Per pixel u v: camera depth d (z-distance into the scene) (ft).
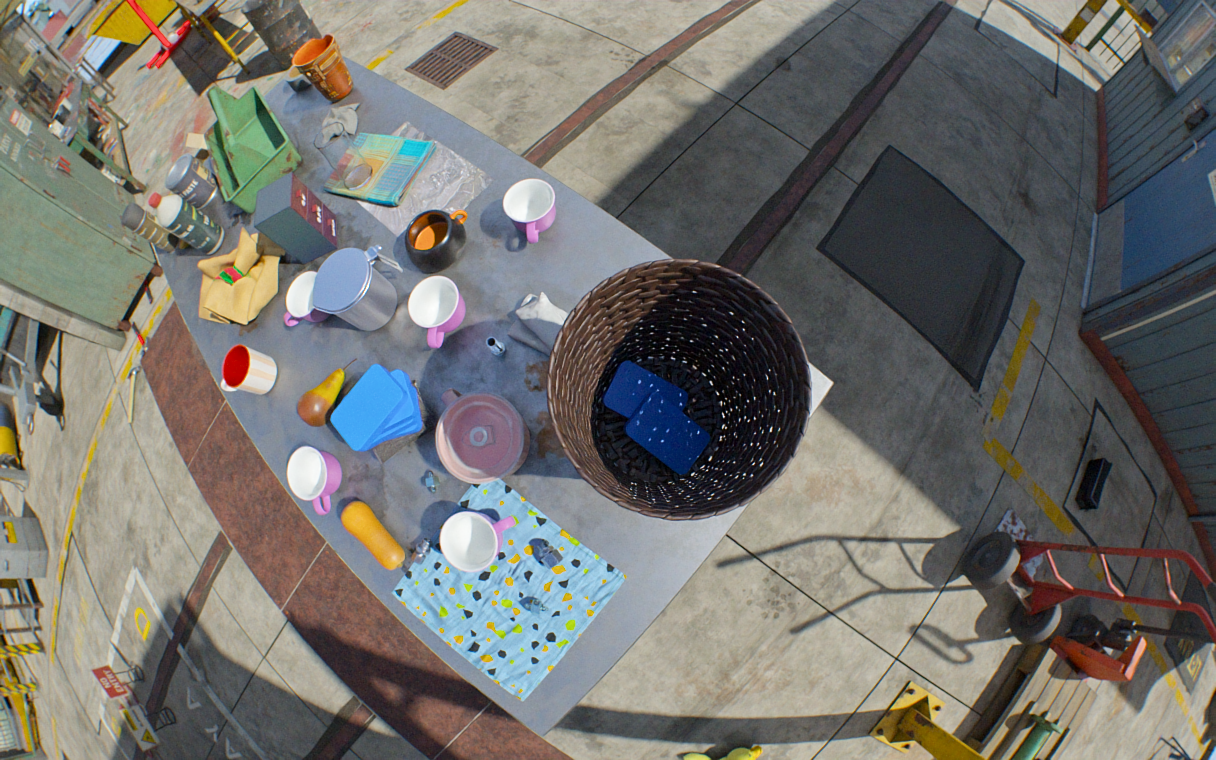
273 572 4.668
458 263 2.566
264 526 4.800
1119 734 3.668
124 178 5.469
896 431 5.191
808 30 6.814
